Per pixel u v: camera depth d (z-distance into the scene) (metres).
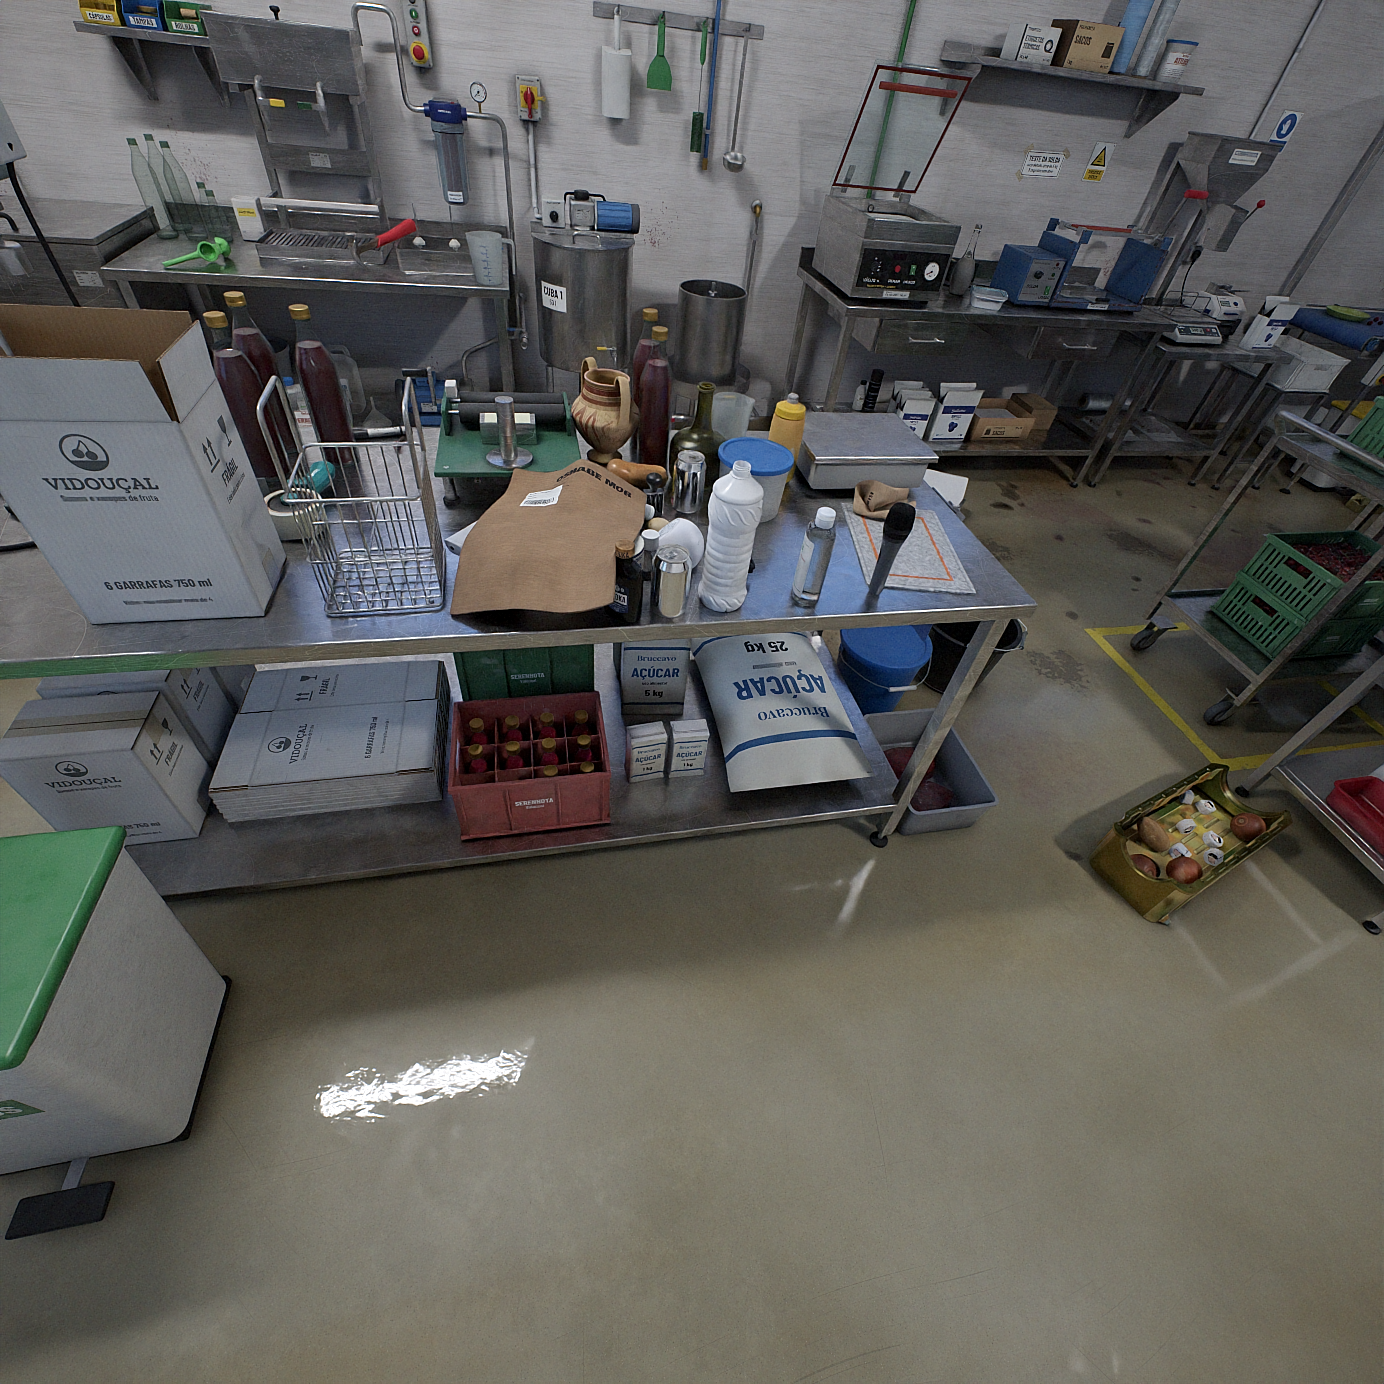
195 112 2.487
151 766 1.331
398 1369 1.074
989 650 1.372
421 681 1.734
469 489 1.369
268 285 2.318
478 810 1.485
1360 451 1.829
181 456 0.848
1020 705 2.373
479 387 3.367
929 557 1.346
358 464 1.398
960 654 2.204
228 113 2.506
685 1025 1.492
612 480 1.259
